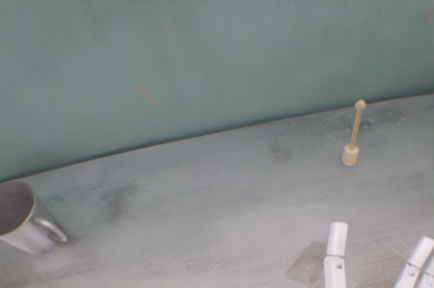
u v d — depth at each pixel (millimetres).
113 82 504
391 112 592
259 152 583
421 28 510
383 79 588
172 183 575
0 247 560
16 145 564
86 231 557
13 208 529
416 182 548
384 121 587
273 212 547
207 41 477
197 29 458
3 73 460
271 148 584
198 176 576
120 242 548
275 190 559
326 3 455
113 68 484
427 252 371
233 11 445
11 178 626
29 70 461
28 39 430
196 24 452
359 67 558
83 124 559
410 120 585
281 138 588
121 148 622
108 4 411
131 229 553
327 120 594
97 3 408
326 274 348
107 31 437
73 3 405
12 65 453
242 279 517
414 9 484
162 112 571
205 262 529
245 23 463
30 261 548
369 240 523
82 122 555
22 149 575
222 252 532
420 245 371
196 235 543
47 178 595
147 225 554
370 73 572
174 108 569
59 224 565
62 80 483
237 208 553
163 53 480
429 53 552
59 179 592
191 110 579
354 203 543
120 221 559
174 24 446
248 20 460
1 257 554
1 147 561
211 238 540
